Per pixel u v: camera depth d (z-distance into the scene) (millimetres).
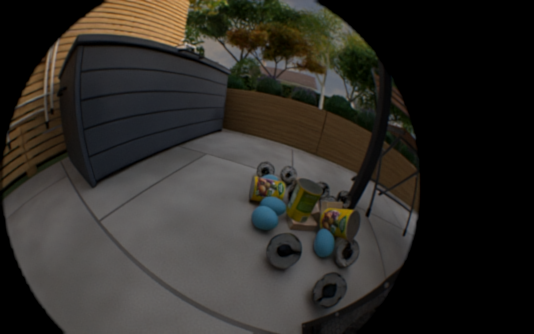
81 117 311
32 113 293
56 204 326
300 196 331
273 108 1076
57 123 513
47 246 193
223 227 365
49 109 416
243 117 1244
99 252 247
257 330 154
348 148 856
